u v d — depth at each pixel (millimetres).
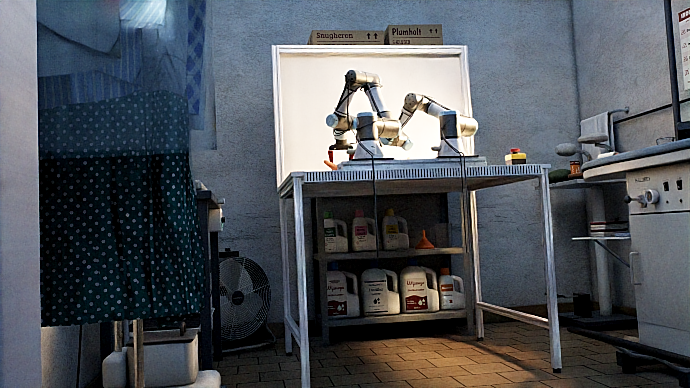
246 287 4094
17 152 180
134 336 1720
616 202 4111
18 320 176
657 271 2639
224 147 4141
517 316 3147
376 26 4355
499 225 4376
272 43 4240
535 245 4404
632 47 3883
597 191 4037
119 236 913
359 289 4201
